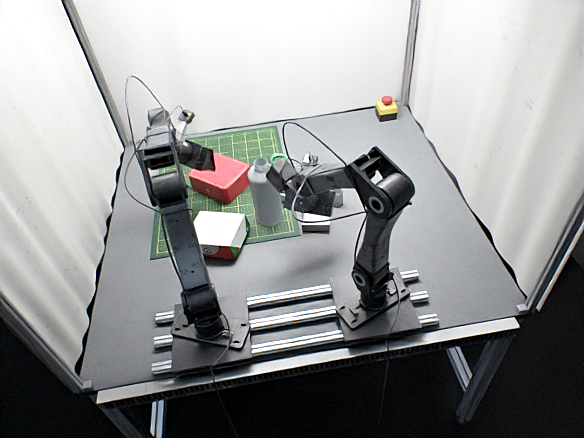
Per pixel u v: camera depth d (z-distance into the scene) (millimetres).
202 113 1724
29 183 1011
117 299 1240
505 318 1126
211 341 1089
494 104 1163
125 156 1704
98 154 1469
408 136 1675
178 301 1222
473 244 1293
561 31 892
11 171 947
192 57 1570
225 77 1646
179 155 1272
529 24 982
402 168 1549
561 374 1774
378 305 1107
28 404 1834
